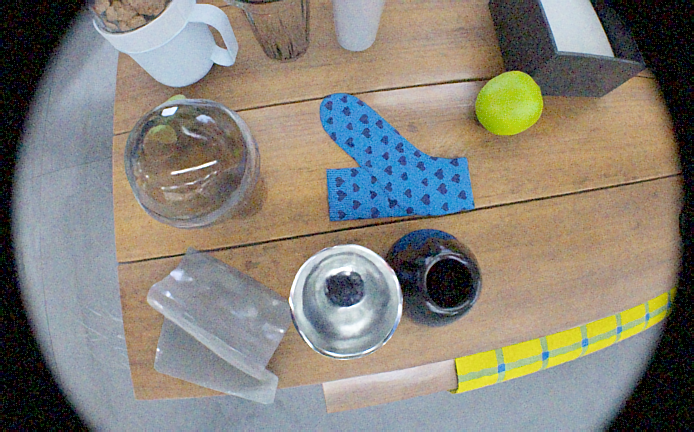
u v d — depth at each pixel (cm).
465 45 35.9
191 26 27.2
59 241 104.3
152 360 30.1
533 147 34.3
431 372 59.0
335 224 32.5
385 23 36.1
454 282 28.7
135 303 30.8
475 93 35.0
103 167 108.7
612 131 35.0
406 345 31.0
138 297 30.9
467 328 31.3
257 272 31.6
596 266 32.5
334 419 98.6
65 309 100.8
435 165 33.2
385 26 36.0
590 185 33.8
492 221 33.0
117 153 33.1
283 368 30.4
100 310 101.3
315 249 32.1
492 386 101.1
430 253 22.4
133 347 30.2
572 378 101.7
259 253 31.9
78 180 107.8
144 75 34.5
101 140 110.2
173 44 26.6
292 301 21.3
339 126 33.8
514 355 58.7
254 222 32.4
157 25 23.4
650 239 33.1
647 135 35.1
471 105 34.8
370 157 33.4
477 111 31.9
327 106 34.1
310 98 34.6
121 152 33.1
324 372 30.4
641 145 34.9
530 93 27.9
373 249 32.2
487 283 32.0
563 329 31.5
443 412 99.6
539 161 34.1
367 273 29.3
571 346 59.2
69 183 107.5
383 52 35.5
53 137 110.0
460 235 32.7
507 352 58.9
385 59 35.3
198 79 33.2
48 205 106.1
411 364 30.7
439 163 33.2
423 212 32.5
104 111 111.9
